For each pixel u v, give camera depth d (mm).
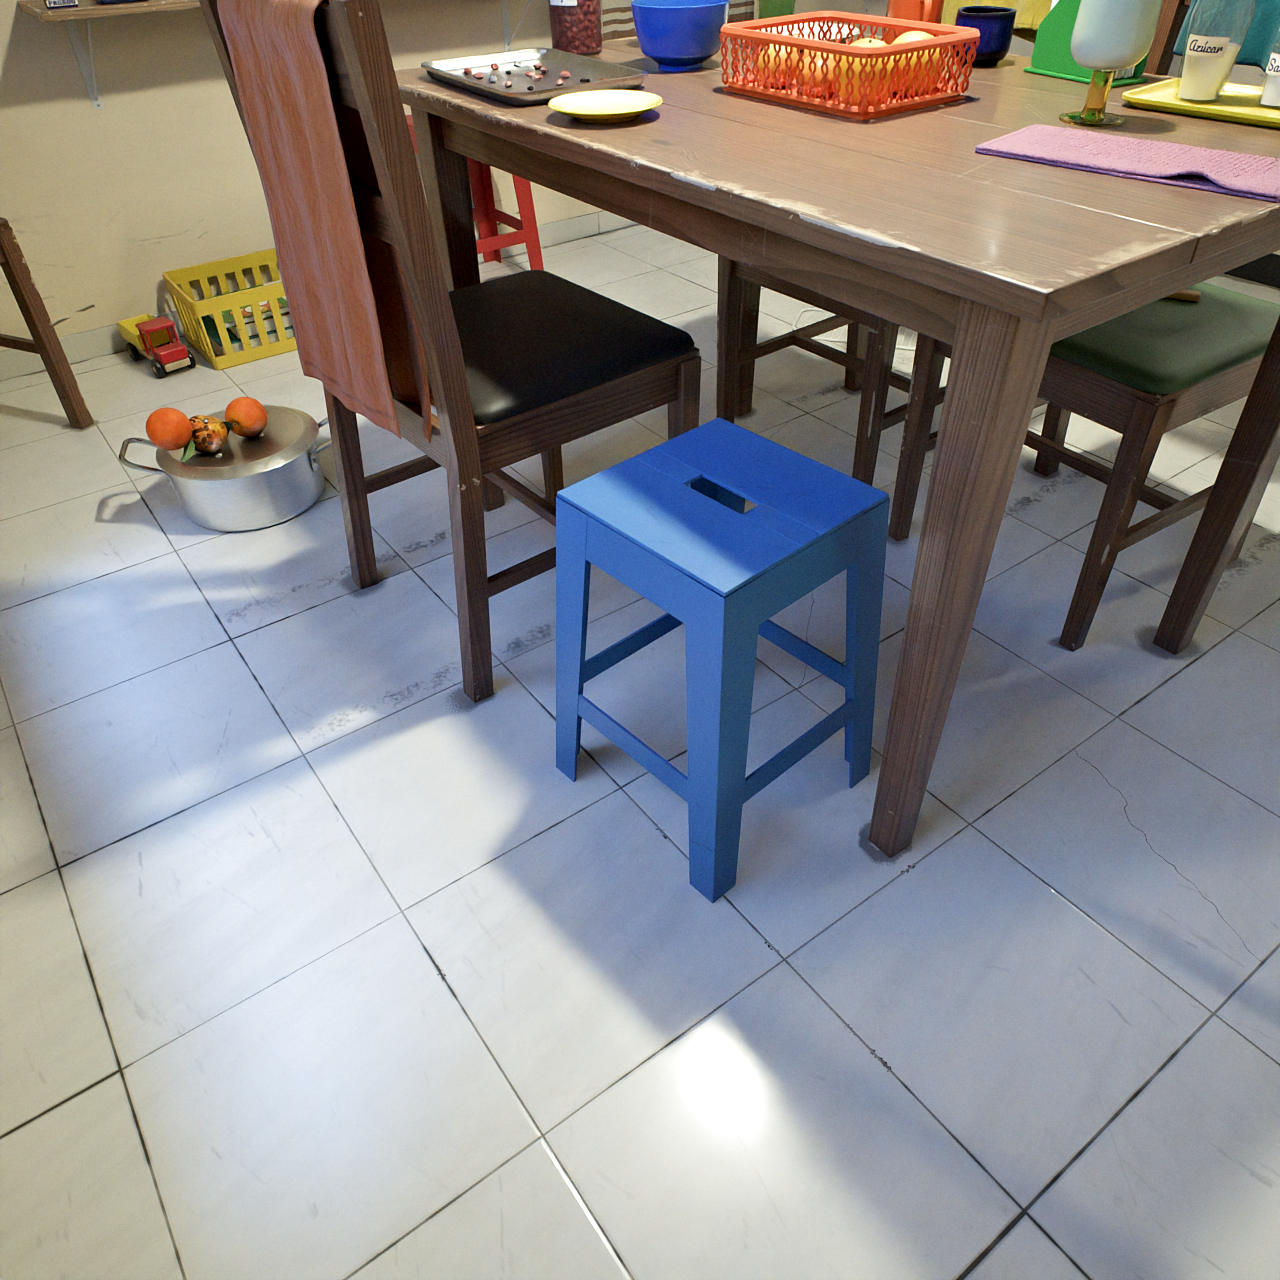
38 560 1787
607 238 3194
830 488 1056
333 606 1655
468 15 2645
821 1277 862
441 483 1971
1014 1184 918
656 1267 871
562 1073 1012
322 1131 972
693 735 1052
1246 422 1275
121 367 2467
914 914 1151
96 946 1145
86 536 1847
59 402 2314
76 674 1532
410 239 1034
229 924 1164
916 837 1240
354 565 1669
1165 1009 1051
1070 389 1351
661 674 1498
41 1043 1052
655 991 1082
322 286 1220
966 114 1132
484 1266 875
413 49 2606
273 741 1404
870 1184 921
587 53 1541
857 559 1056
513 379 1266
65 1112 993
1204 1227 885
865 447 1732
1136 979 1079
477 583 1338
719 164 979
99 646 1585
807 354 2426
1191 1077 993
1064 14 1257
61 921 1173
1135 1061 1007
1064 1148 942
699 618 958
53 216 2318
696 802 1104
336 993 1089
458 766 1357
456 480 1238
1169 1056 1010
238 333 2447
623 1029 1048
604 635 1576
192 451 1789
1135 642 1530
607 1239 890
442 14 2605
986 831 1245
